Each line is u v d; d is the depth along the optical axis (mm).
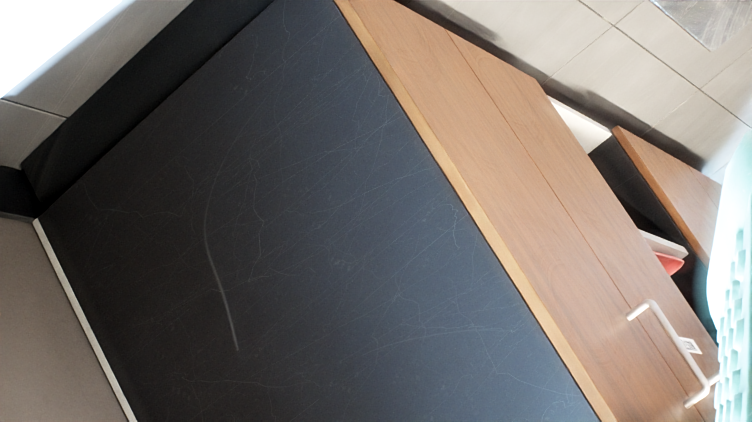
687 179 3356
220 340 2012
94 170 2157
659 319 2064
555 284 1900
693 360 2035
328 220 1957
